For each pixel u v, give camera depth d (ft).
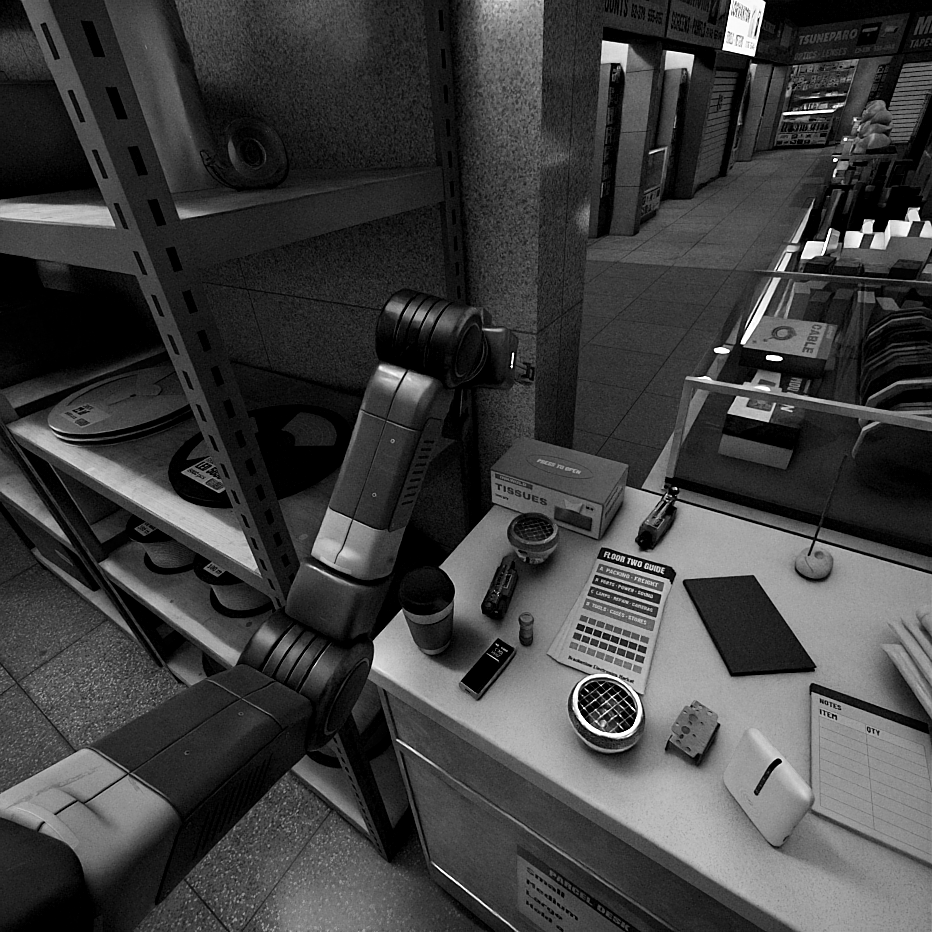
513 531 2.368
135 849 0.758
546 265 2.590
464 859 2.950
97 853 0.719
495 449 3.315
